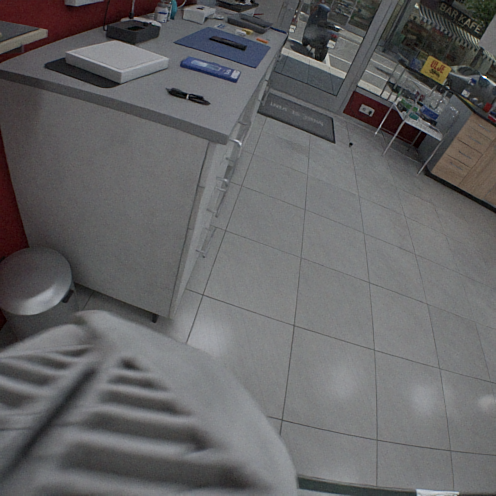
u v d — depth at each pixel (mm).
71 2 762
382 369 1450
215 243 1689
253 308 1487
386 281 1888
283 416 1179
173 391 58
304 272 1736
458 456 1213
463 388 1494
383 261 2011
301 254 1827
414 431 1260
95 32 942
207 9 1426
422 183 3106
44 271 866
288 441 1115
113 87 681
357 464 1108
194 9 1342
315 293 1658
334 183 2484
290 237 1894
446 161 3050
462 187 3200
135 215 883
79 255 1077
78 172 812
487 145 2801
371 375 1411
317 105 3632
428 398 1400
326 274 1775
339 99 3522
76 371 55
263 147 2533
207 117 693
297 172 2422
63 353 66
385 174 2926
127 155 747
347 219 2200
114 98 646
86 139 733
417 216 2577
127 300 1215
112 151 746
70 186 854
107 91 660
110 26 894
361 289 1778
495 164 2908
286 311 1528
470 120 2688
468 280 2194
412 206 2670
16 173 859
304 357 1386
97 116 684
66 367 60
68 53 690
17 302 785
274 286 1611
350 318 1611
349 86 3388
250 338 1377
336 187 2451
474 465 1193
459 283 2125
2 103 692
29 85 647
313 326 1513
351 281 1797
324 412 1232
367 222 2257
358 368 1420
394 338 1603
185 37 1117
